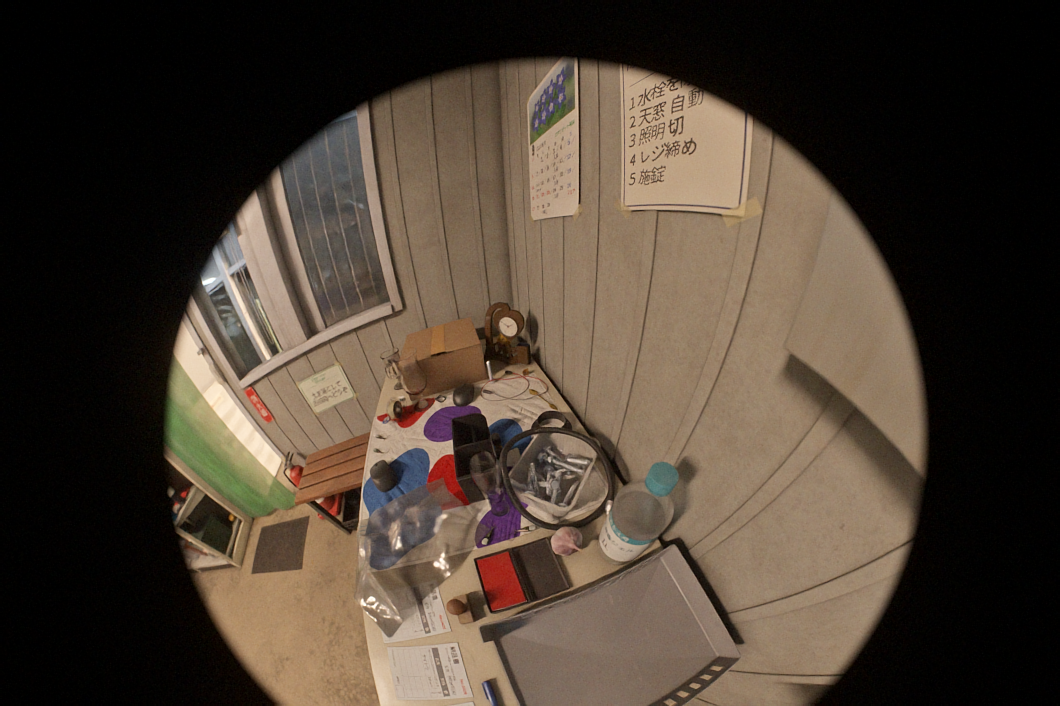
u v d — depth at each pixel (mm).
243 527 887
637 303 329
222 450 605
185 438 402
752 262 140
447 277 831
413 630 303
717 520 293
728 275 175
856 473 97
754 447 216
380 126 258
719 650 241
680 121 91
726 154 87
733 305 184
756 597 215
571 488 501
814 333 75
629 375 419
